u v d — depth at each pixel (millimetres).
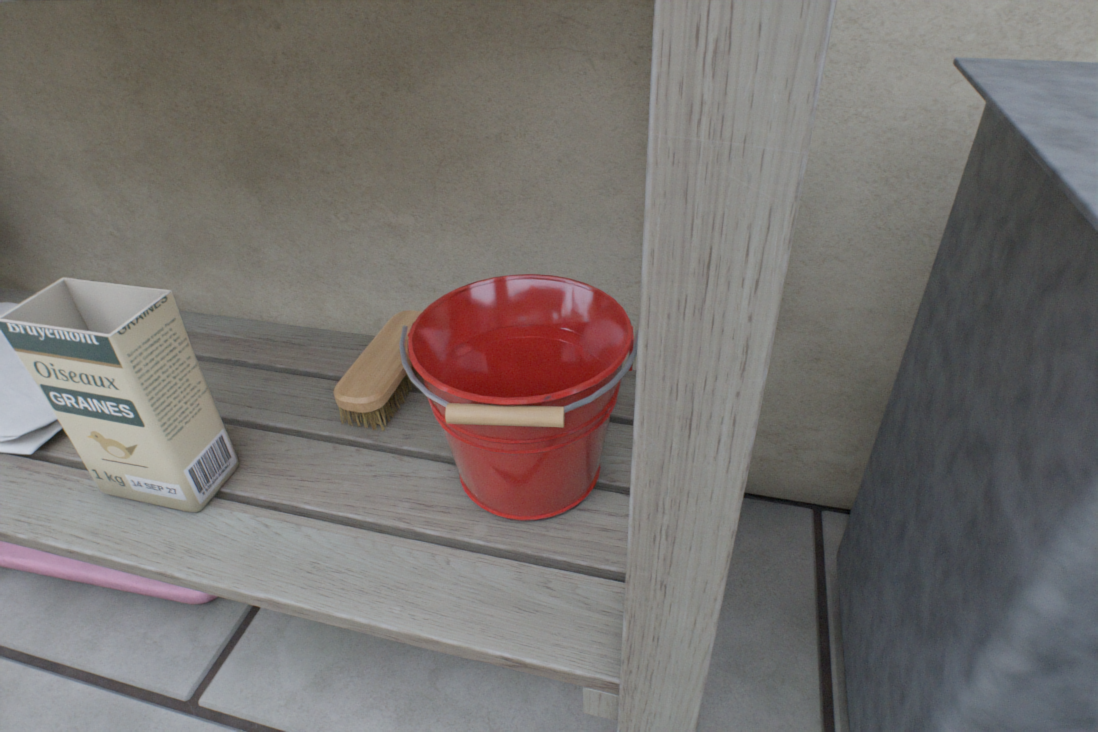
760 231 270
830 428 899
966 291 520
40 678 803
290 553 619
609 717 547
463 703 767
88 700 780
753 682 775
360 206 888
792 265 782
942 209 702
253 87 827
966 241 533
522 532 631
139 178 957
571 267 860
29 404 777
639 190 777
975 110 642
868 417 874
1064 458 349
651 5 663
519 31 709
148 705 773
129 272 1074
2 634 852
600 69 711
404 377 793
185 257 1023
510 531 632
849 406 872
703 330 303
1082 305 350
